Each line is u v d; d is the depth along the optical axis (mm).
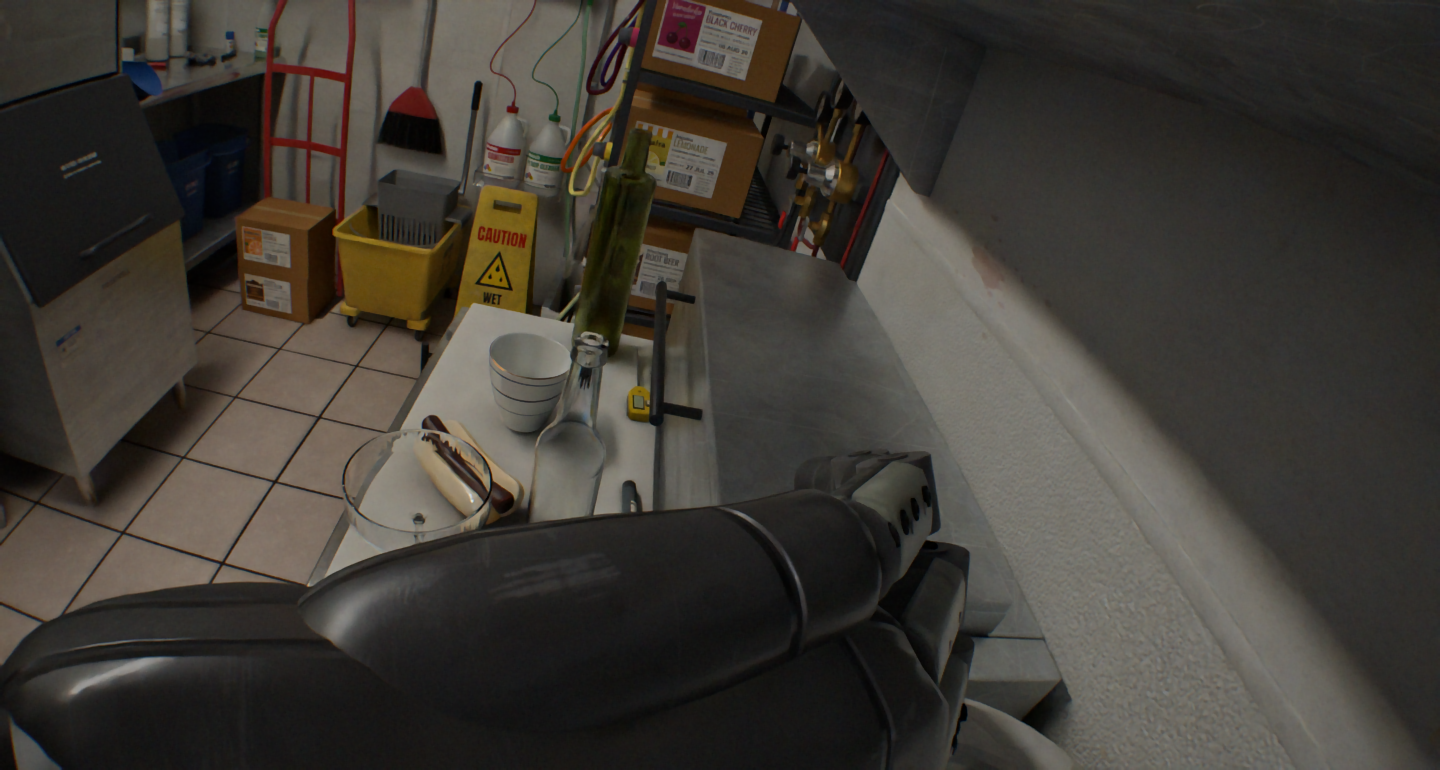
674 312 958
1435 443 214
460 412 738
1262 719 270
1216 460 351
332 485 1648
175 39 1794
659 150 1370
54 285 983
